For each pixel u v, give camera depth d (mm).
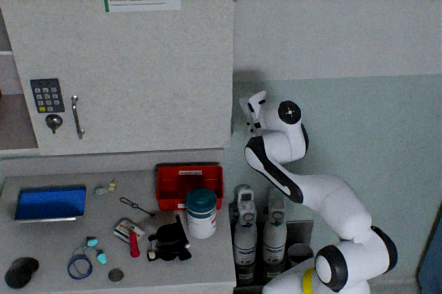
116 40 1655
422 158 2531
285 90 2233
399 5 2026
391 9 2034
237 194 2595
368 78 2224
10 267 2073
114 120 1845
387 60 2175
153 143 1920
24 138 1962
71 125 1845
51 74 1714
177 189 2347
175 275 2053
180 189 2347
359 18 2048
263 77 2185
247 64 2141
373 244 1487
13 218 2237
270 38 2075
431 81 2256
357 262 1452
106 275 2051
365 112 2335
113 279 2023
